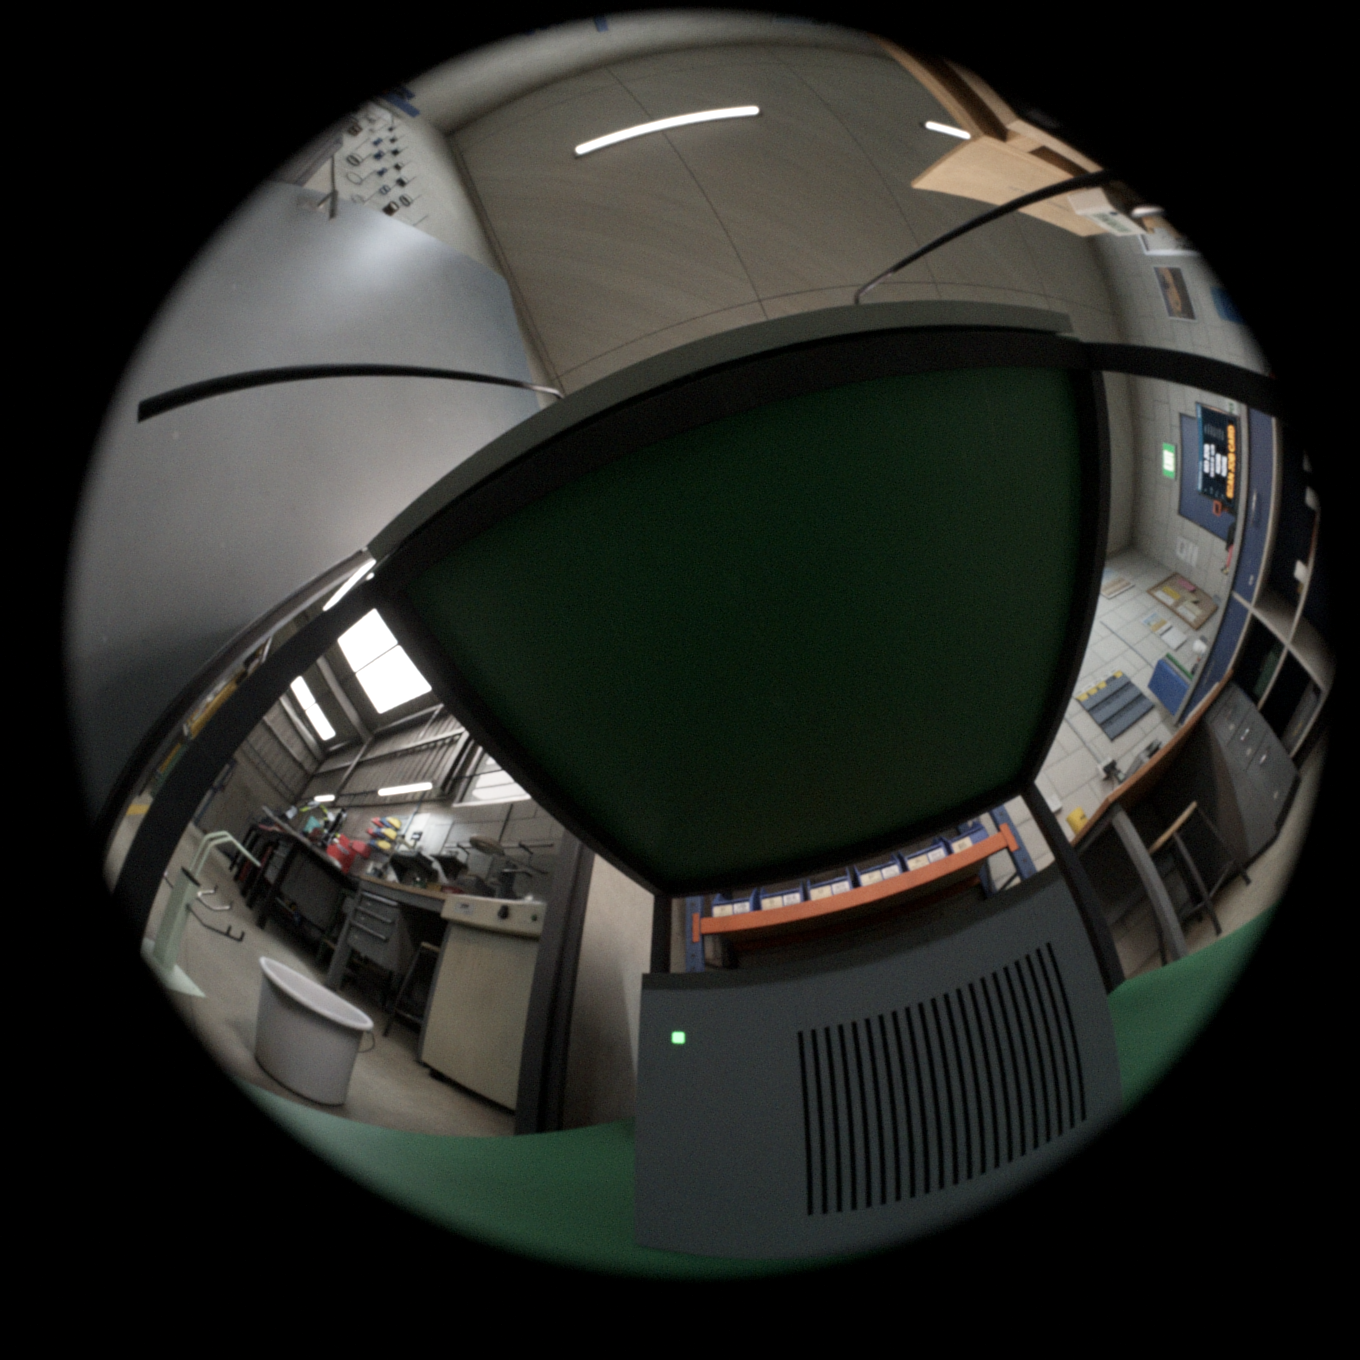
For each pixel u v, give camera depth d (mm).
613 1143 179
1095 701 1291
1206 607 923
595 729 549
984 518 363
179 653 111
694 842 746
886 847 741
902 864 1036
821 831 736
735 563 408
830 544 394
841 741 569
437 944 1301
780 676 494
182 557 109
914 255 145
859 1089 104
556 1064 404
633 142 672
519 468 307
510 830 2306
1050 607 429
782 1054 150
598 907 834
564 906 768
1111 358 143
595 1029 558
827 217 1027
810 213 1024
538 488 319
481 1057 523
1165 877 417
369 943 1017
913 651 474
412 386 532
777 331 253
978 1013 114
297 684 4757
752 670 488
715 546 397
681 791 635
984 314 206
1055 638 462
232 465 165
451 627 448
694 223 1114
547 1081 361
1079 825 742
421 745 3898
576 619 445
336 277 202
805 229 1102
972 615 441
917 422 310
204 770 94
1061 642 467
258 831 1744
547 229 1058
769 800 656
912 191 754
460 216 707
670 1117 115
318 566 355
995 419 293
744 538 392
